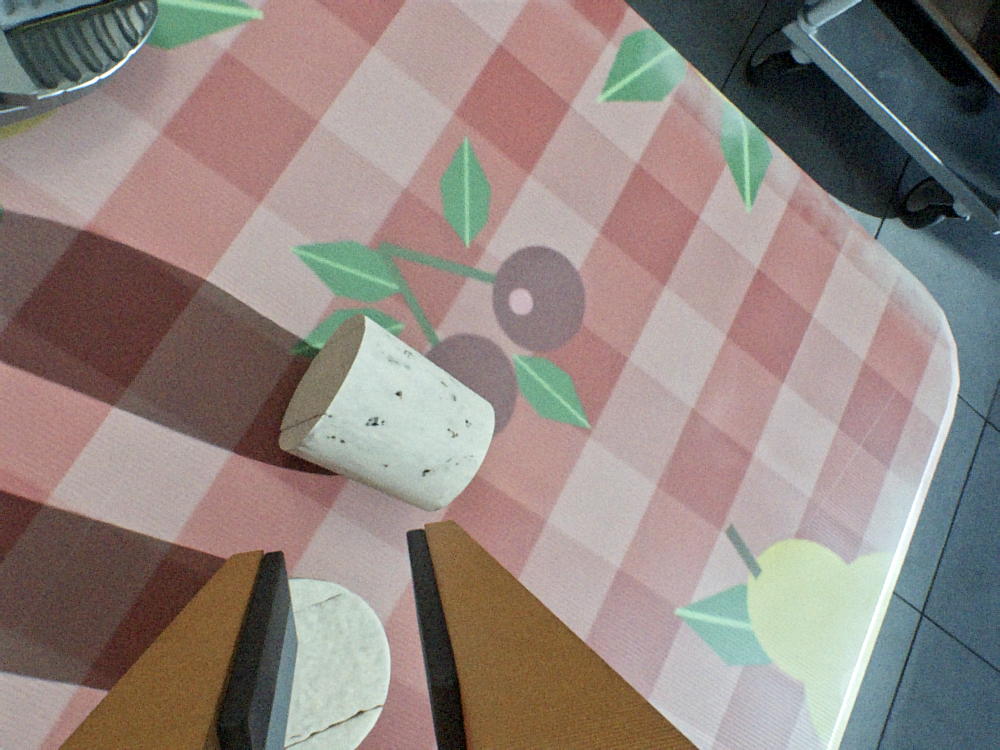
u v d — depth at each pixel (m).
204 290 0.119
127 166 0.117
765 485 0.160
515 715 0.055
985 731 1.270
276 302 0.124
